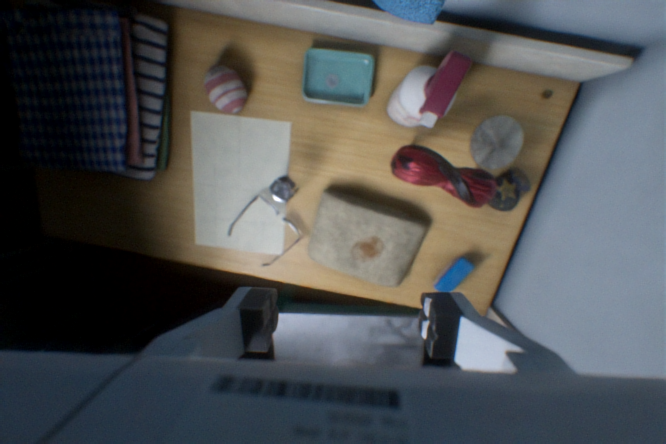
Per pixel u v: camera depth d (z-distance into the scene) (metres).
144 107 0.511
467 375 0.053
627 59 0.405
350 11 0.408
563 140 0.536
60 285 1.540
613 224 0.409
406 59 0.500
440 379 0.052
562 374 0.053
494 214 0.572
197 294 1.722
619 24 0.370
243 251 0.630
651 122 0.383
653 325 0.337
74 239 0.647
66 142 0.497
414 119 0.427
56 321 1.561
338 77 0.512
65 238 0.647
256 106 0.539
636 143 0.398
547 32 0.423
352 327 0.680
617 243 0.398
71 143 0.497
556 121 0.515
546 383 0.051
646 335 0.342
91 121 0.487
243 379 0.051
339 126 0.540
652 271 0.349
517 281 0.588
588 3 0.341
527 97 0.507
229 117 0.547
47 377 0.052
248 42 0.507
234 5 0.448
